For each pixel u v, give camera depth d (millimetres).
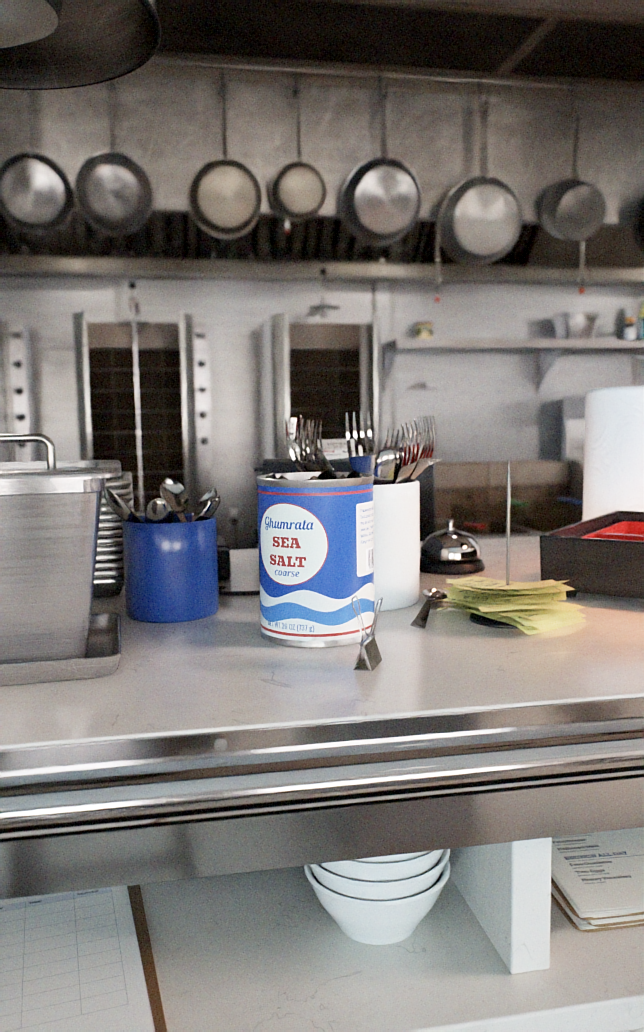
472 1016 569
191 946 649
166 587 792
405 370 3961
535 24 2272
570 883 687
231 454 3854
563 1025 576
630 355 4165
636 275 3938
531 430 4112
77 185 2293
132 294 3205
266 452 3557
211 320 3770
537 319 4054
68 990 594
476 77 2601
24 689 608
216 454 3841
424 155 2606
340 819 545
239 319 3792
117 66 764
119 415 3500
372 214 2502
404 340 3637
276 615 716
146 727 529
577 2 2178
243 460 3867
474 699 573
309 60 2480
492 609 739
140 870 524
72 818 488
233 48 2392
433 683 608
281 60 2470
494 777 535
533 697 575
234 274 3614
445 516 3861
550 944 645
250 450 3868
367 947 644
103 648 707
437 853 632
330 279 3782
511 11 2189
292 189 2427
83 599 634
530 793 569
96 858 518
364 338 3649
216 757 525
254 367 3829
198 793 501
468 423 4048
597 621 782
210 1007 581
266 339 3414
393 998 587
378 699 575
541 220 2683
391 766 526
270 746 531
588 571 865
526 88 2634
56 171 2317
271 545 712
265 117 2506
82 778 500
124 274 3574
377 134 2572
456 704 563
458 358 4003
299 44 2373
